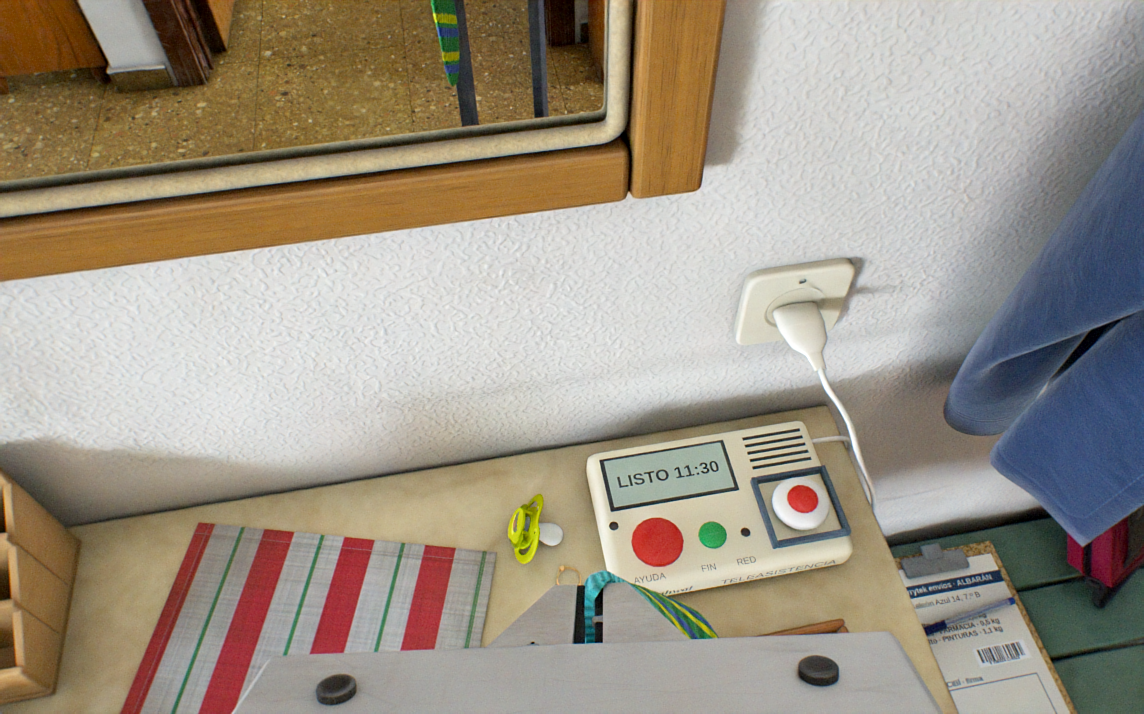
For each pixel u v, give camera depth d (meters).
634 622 0.195
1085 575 1.064
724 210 0.575
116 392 0.605
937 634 1.012
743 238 0.601
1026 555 1.076
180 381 0.609
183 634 0.662
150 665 0.648
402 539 0.713
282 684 0.140
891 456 0.918
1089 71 0.538
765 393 0.769
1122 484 0.600
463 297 0.595
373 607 0.676
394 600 0.679
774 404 0.787
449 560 0.699
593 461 0.720
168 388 0.612
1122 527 0.984
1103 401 0.590
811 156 0.551
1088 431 0.610
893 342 0.742
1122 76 0.547
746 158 0.542
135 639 0.663
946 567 1.054
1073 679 0.986
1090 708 0.967
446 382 0.668
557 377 0.690
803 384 0.769
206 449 0.678
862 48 0.492
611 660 0.142
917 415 0.856
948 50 0.505
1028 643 1.006
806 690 0.131
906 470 0.952
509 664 0.142
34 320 0.538
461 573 0.692
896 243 0.637
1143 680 0.985
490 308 0.609
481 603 0.678
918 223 0.623
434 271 0.570
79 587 0.687
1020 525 1.100
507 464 0.755
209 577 0.690
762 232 0.600
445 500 0.734
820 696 0.130
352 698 0.135
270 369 0.617
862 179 0.577
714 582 0.670
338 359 0.622
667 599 0.289
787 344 0.714
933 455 0.935
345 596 0.681
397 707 0.132
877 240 0.630
